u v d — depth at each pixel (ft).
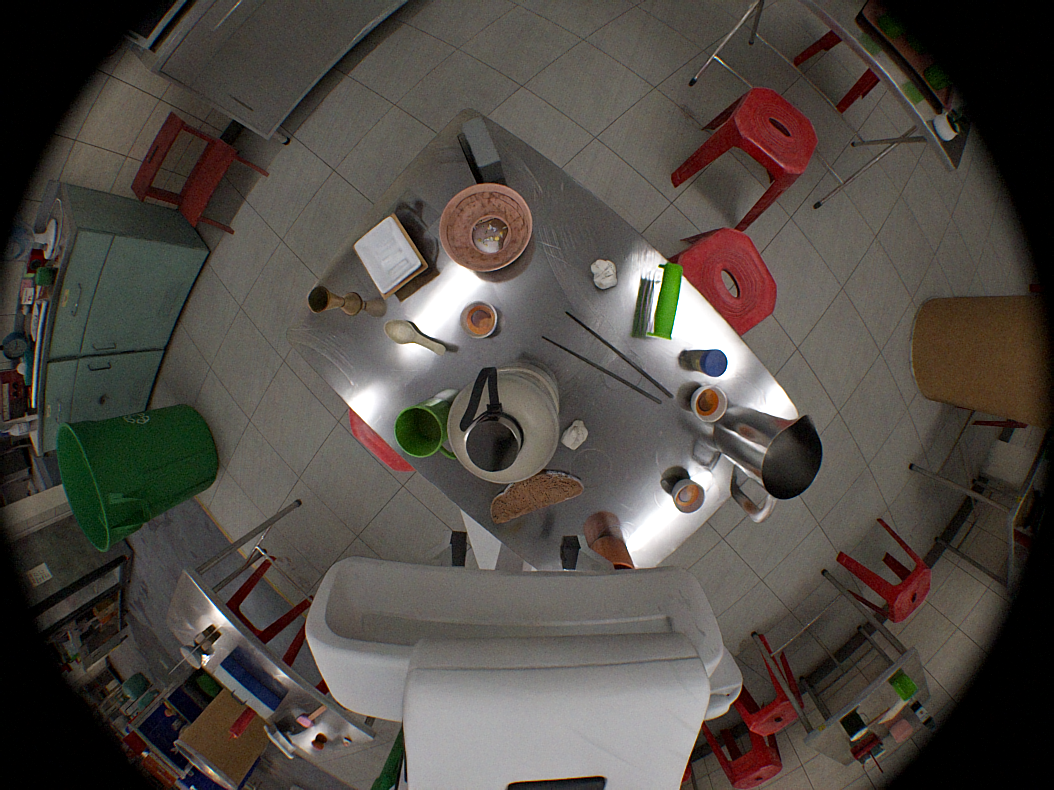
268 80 3.027
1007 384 2.017
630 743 0.167
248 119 3.296
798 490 1.459
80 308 2.662
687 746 0.172
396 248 1.958
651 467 2.108
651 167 3.994
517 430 1.243
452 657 0.197
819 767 3.089
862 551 4.514
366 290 2.088
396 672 0.357
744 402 1.996
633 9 3.505
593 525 2.198
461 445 1.367
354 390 2.195
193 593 2.795
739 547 4.682
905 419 4.097
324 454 4.999
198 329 4.915
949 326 3.044
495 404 1.300
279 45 2.682
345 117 4.170
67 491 2.942
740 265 2.763
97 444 2.903
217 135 3.927
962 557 3.420
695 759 5.302
